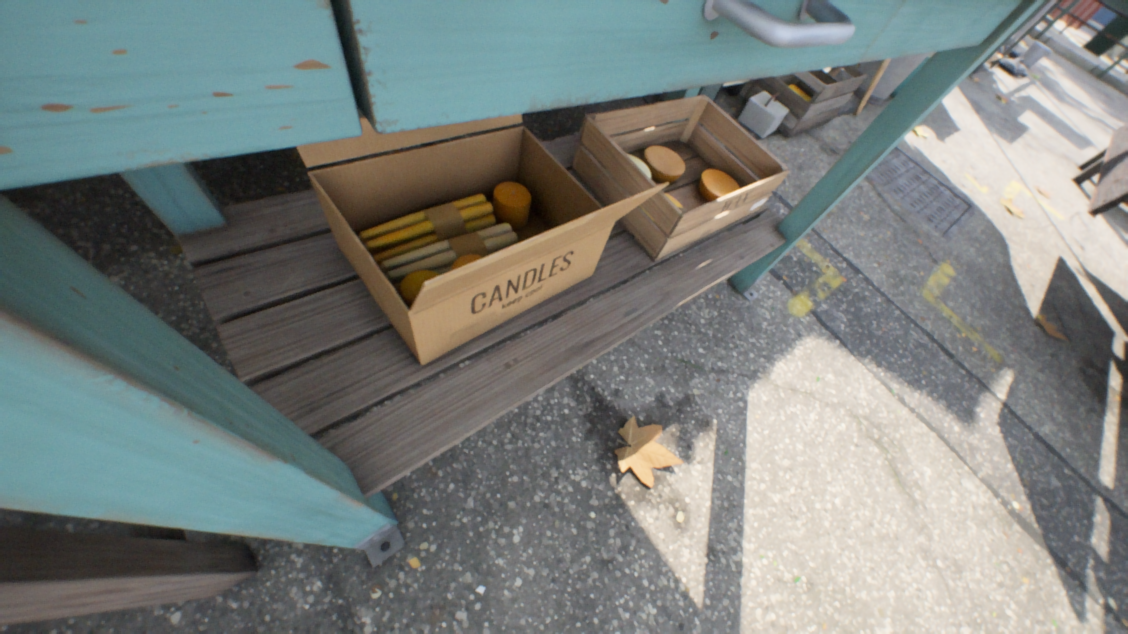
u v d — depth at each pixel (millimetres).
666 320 1003
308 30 100
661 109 880
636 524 722
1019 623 843
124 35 82
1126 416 1393
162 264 720
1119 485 1182
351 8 101
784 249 978
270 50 99
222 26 90
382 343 539
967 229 1837
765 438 902
